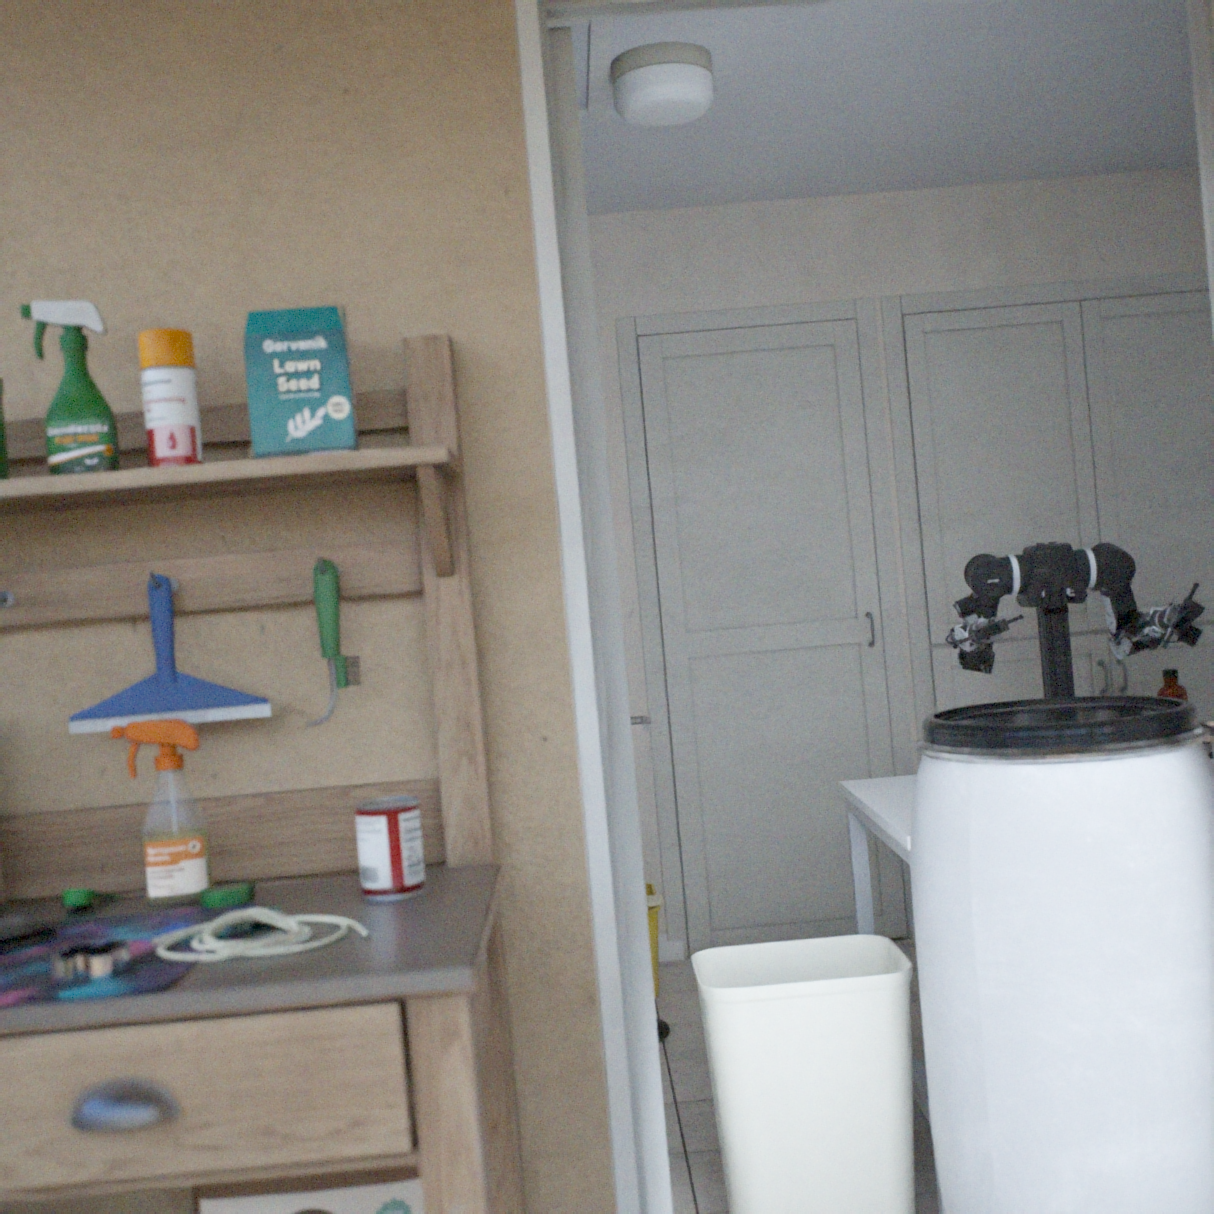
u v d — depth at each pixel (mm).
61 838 1825
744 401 4589
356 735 1865
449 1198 1329
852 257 4608
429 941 1414
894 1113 2507
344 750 1865
